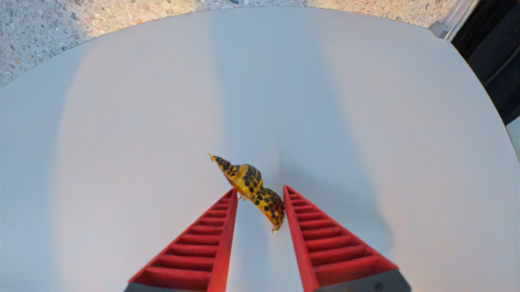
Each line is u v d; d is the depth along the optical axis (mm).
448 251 166
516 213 182
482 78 675
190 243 99
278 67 269
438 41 385
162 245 164
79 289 125
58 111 220
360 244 86
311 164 209
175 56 271
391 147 225
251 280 157
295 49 289
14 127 200
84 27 270
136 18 305
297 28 317
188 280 73
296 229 104
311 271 73
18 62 233
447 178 210
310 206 128
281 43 294
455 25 342
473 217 185
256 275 159
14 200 148
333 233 101
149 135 212
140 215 174
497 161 230
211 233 108
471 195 199
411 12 364
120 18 291
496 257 152
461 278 148
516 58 523
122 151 201
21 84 249
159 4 295
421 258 165
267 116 232
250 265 163
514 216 180
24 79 256
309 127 229
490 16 401
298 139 221
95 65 264
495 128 269
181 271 73
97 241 155
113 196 178
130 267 149
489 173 218
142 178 190
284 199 156
